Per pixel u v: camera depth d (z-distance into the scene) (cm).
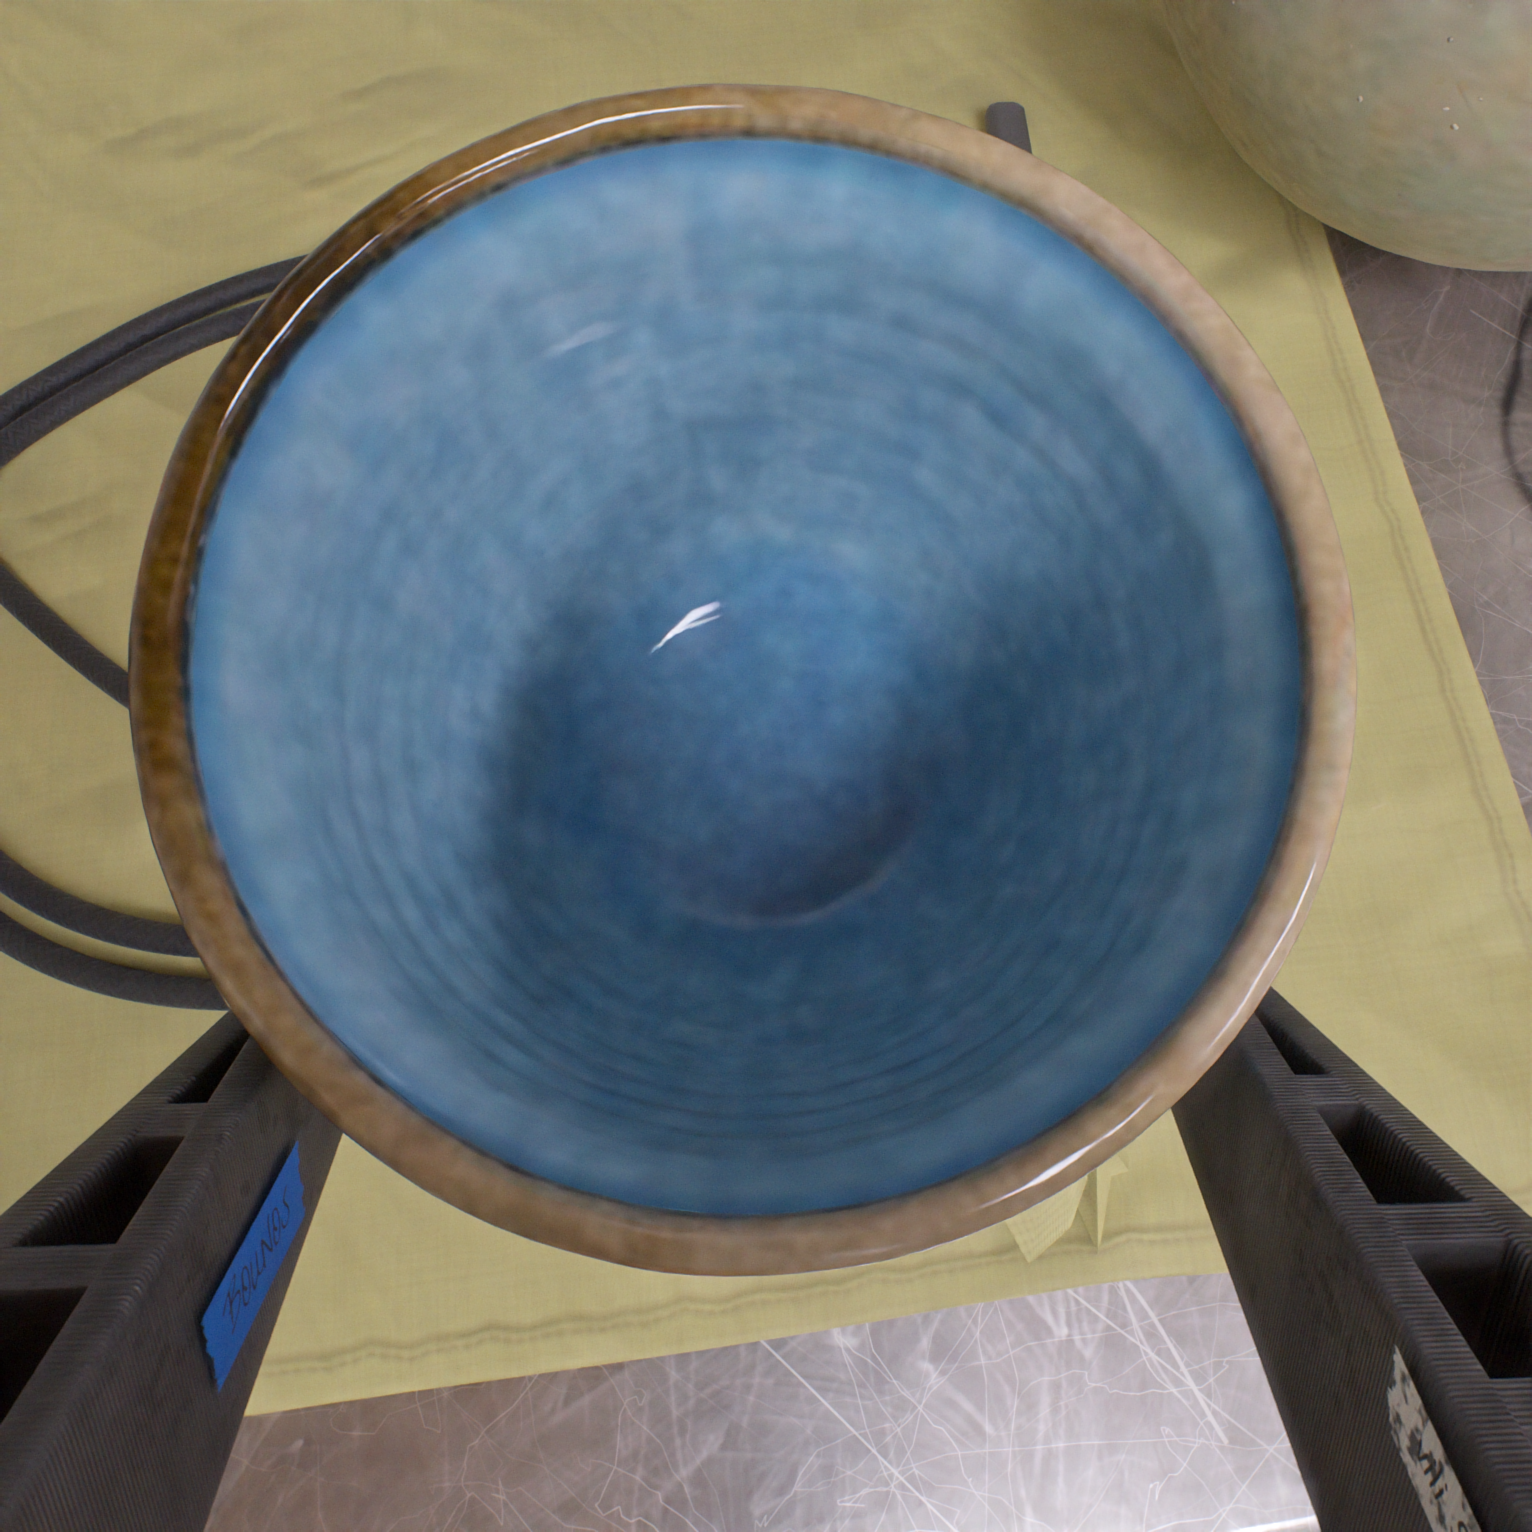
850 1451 27.4
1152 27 41.9
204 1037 9.6
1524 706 33.9
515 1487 27.0
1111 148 40.1
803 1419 27.6
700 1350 28.0
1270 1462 27.6
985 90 40.8
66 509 34.6
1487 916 31.8
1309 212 34.8
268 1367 27.6
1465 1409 6.7
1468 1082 30.4
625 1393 27.7
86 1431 6.8
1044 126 40.3
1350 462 36.3
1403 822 32.6
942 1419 27.7
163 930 30.1
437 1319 28.0
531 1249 28.5
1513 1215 8.1
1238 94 31.3
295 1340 27.7
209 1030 9.7
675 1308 28.2
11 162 38.6
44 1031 29.8
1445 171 28.8
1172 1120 29.9
